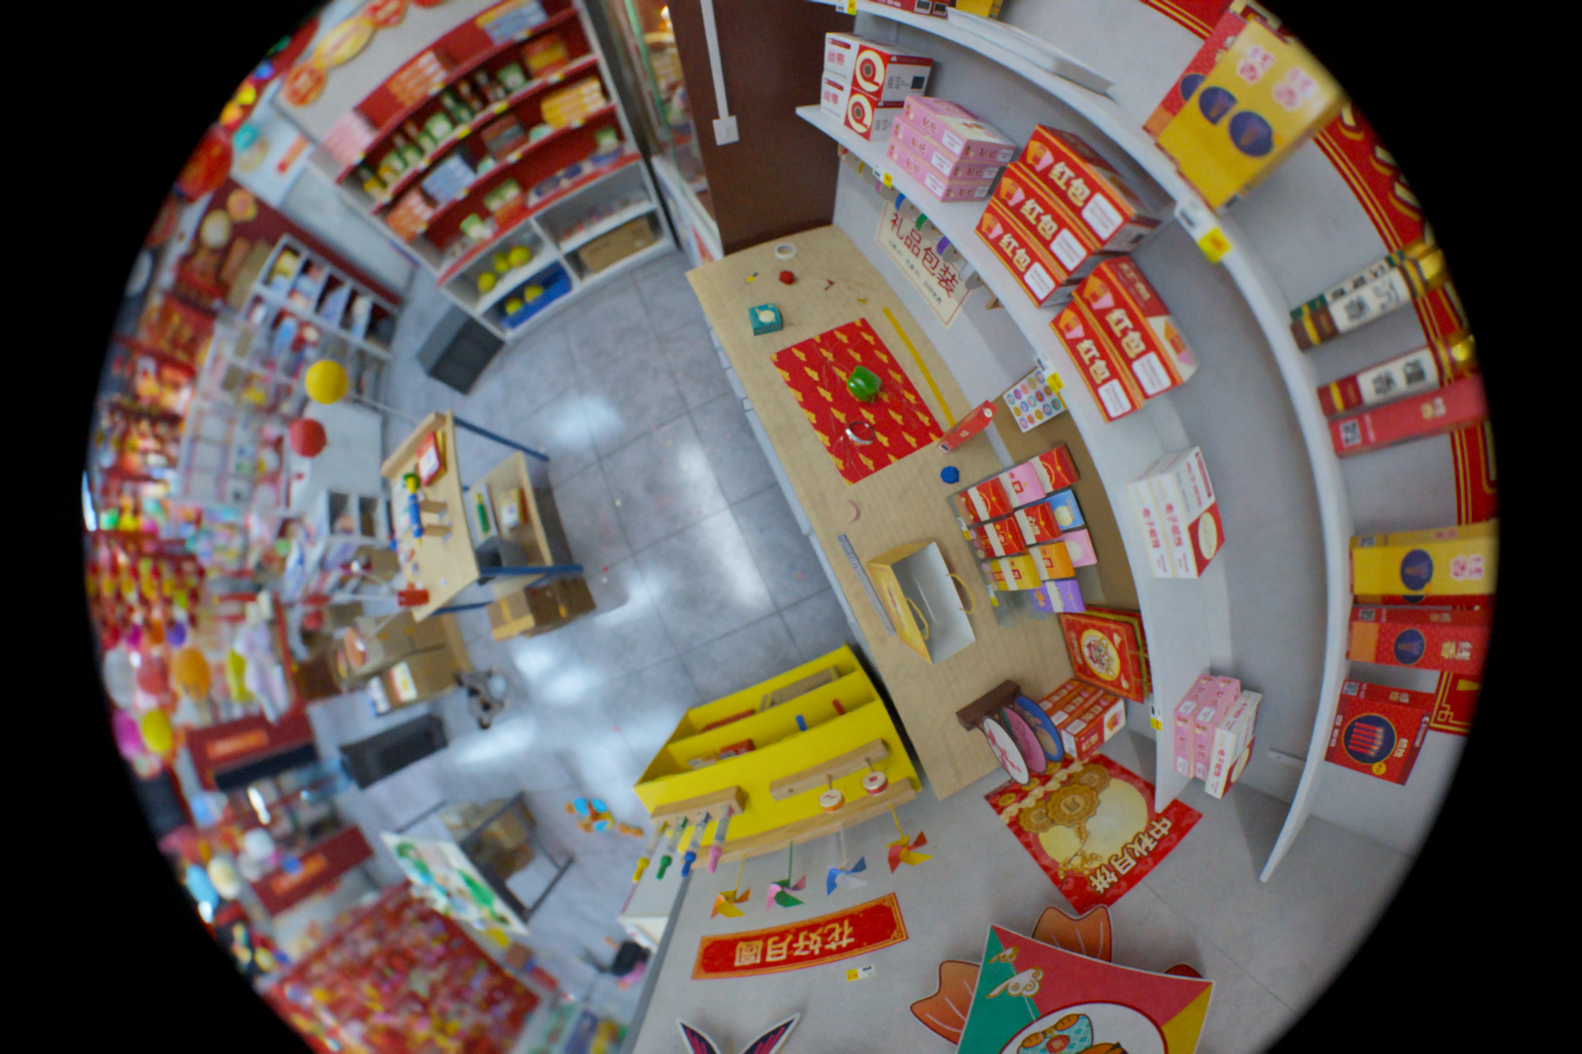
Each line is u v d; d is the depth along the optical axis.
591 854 1.606
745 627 1.737
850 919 0.533
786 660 1.722
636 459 1.807
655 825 0.857
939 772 0.851
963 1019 0.165
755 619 1.740
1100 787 0.536
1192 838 0.231
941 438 0.926
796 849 0.882
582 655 1.727
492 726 1.684
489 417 1.848
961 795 0.825
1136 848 0.317
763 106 0.482
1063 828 0.502
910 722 0.866
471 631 1.736
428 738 1.469
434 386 1.888
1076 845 0.434
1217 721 0.258
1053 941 0.238
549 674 1.717
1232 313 0.172
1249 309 0.143
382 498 1.708
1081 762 0.655
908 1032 0.184
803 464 0.922
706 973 0.424
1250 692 0.241
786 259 0.976
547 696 1.706
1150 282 0.274
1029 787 0.698
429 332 1.944
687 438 1.813
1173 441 0.368
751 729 1.291
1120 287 0.253
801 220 0.958
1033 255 0.353
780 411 0.934
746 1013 0.295
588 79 0.622
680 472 1.799
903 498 0.913
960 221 0.427
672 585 1.755
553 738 1.684
